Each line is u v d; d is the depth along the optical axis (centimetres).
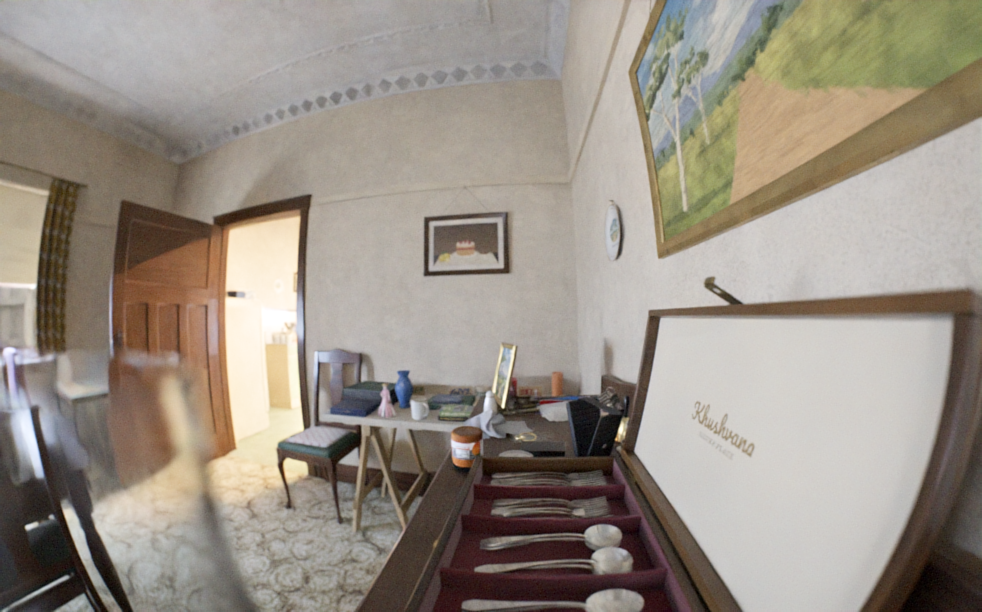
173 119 183.4
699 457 31.2
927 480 5.1
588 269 161.6
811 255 26.4
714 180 44.6
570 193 199.3
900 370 9.3
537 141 202.1
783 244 31.1
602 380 116.6
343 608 96.0
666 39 48.9
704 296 52.4
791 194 27.0
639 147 78.4
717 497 25.5
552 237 200.0
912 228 12.5
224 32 122.2
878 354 11.3
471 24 159.7
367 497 192.7
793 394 19.0
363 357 211.5
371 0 133.0
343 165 216.7
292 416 355.2
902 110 9.9
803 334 18.9
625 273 100.7
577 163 170.2
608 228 114.9
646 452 46.9
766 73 26.4
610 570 28.0
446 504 47.9
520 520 37.5
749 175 35.4
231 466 204.1
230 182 230.0
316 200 216.4
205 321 214.7
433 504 47.8
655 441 44.6
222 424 221.8
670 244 62.4
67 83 77.2
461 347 204.6
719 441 28.1
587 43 115.1
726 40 31.7
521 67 197.9
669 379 44.5
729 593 17.7
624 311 103.0
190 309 199.4
